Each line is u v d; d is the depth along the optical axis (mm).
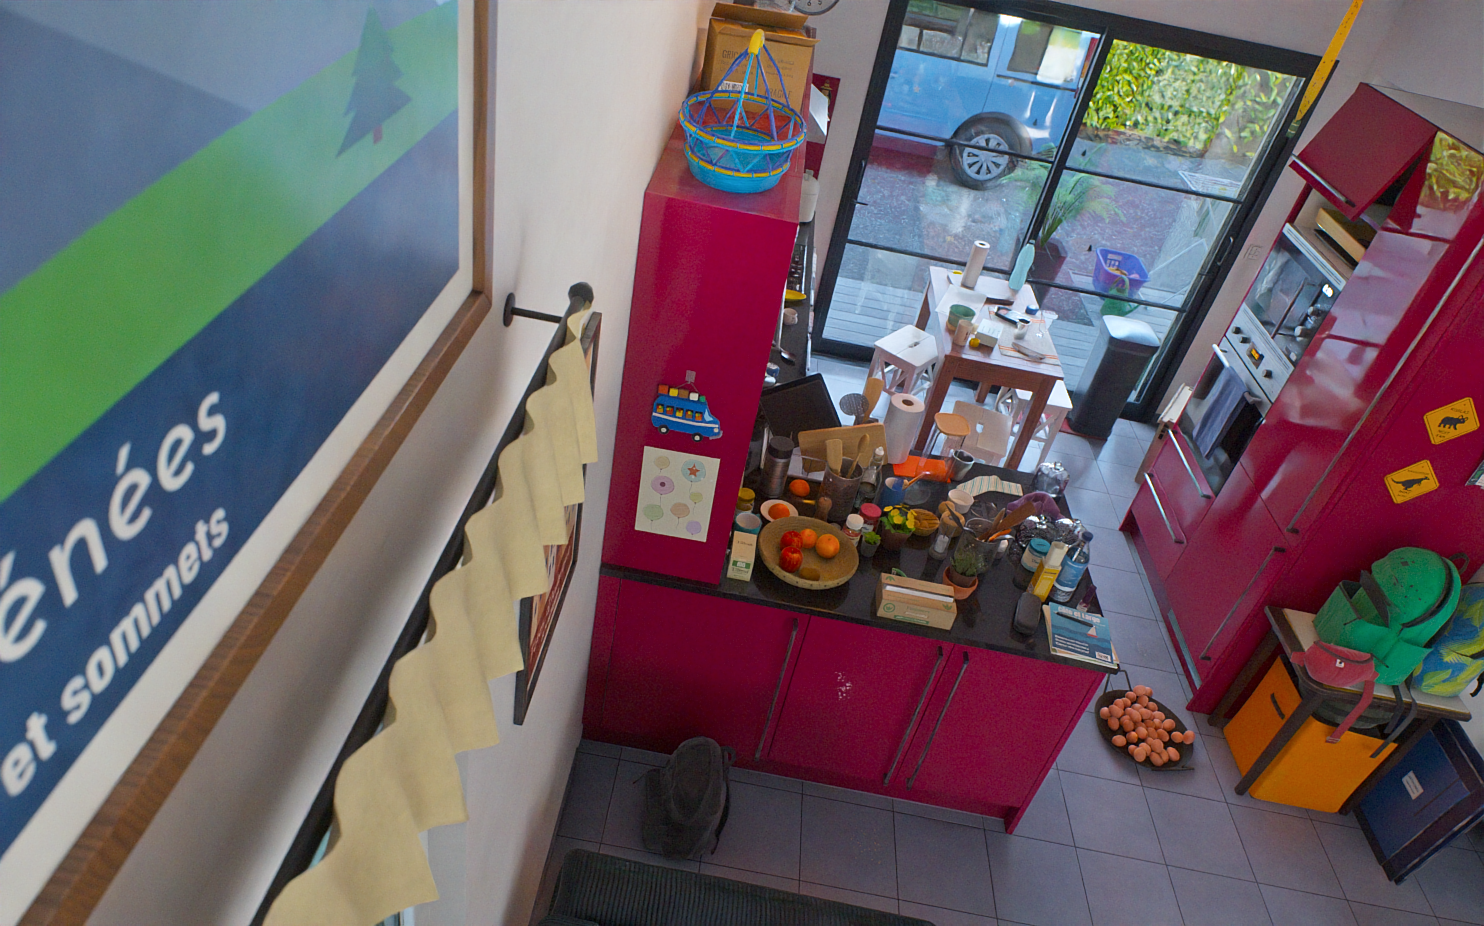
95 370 390
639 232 2283
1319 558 3605
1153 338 5480
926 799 3500
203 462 486
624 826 3244
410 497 883
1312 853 3658
